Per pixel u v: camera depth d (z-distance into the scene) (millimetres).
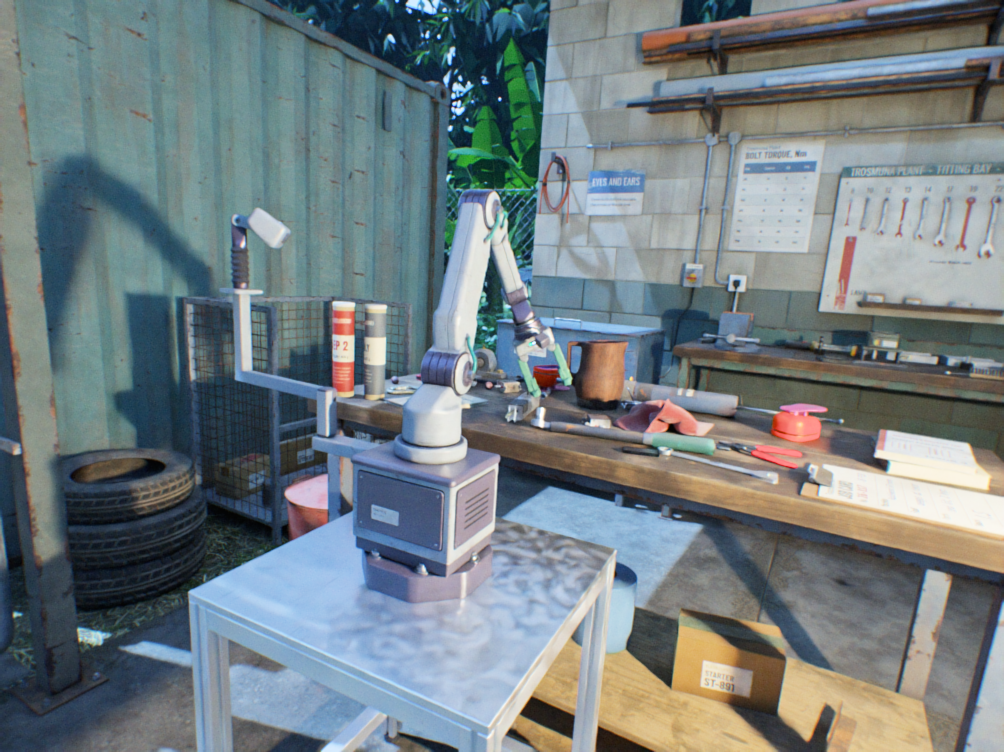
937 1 2518
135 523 1994
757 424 1482
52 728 1487
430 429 946
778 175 3117
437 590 941
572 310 3826
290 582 976
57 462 1505
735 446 1218
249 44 2737
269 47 2866
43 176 2150
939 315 2835
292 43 2938
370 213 3593
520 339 1259
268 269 3037
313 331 3386
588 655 1192
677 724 1326
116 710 1558
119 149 2353
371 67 3418
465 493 924
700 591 2338
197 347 2764
